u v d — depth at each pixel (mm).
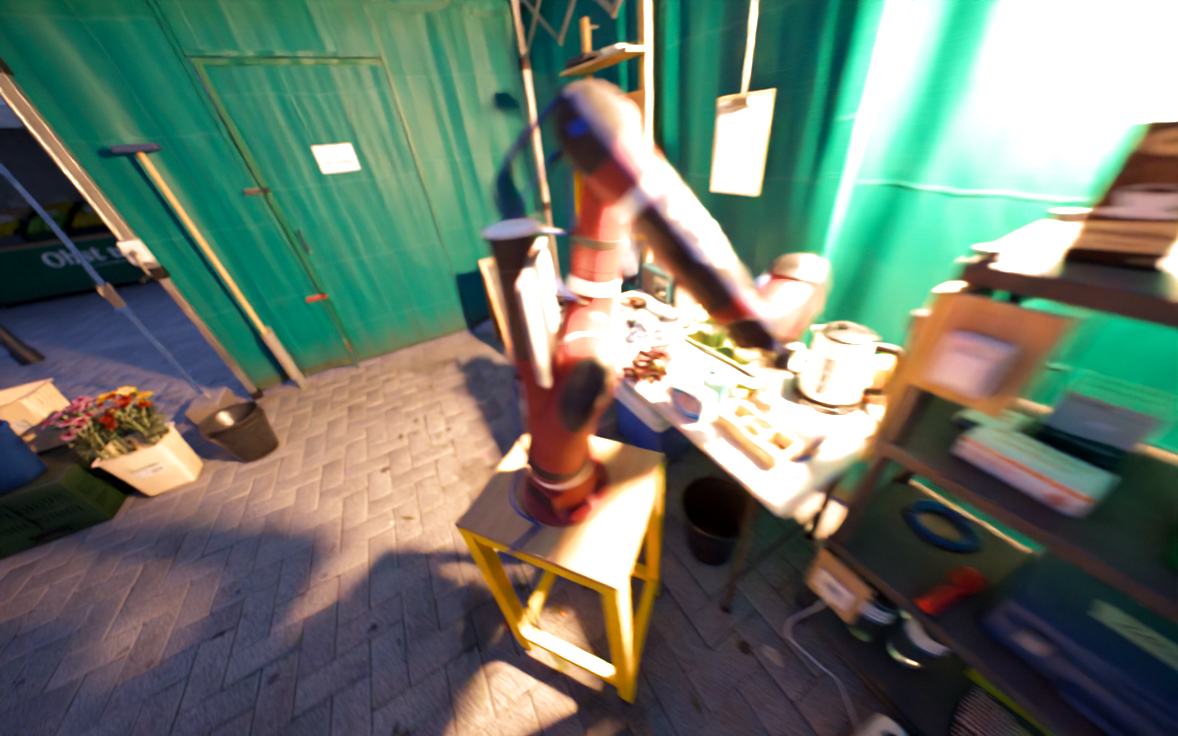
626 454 909
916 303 1040
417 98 2328
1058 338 463
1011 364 510
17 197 5938
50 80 1637
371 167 2353
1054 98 720
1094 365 805
